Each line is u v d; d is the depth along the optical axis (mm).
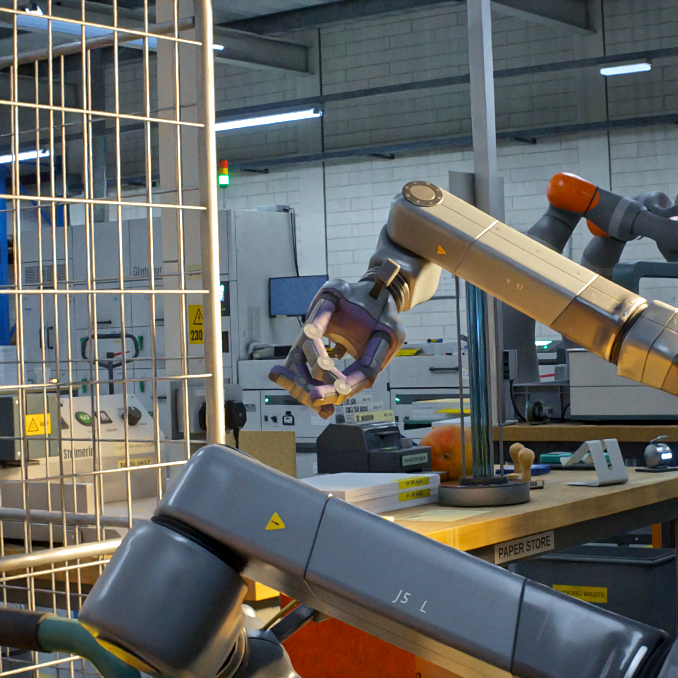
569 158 12312
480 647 847
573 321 1740
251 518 920
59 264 12720
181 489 941
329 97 11415
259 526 917
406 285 1831
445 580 872
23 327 12984
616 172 12076
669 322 1697
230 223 11652
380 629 906
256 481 932
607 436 4313
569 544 2815
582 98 12227
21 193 15958
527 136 12179
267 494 926
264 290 11936
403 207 1810
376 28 13356
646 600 4024
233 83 14287
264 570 928
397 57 13237
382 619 881
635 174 11983
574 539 2830
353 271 13544
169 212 3046
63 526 1737
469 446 3139
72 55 14429
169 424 3057
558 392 4604
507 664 838
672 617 4107
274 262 12041
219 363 1942
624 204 5149
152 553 917
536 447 4482
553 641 837
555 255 1777
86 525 2292
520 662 836
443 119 12984
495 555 2609
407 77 13183
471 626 854
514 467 3157
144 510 2502
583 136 12230
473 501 2722
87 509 2291
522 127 12552
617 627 832
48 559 1708
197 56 1942
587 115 12205
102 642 925
